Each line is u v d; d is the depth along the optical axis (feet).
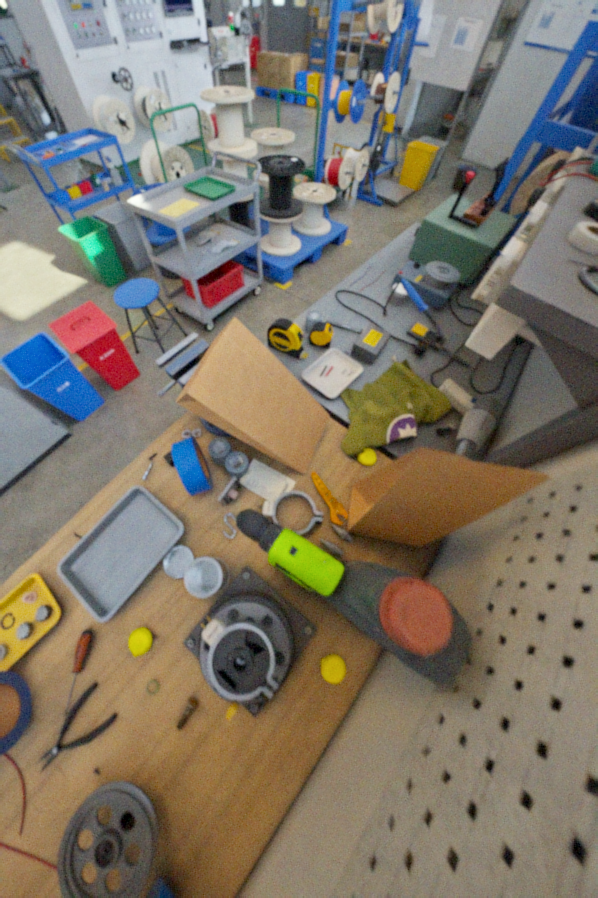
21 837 1.213
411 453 1.137
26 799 1.280
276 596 1.746
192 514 2.010
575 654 0.669
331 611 1.755
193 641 1.596
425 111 13.090
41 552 1.849
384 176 11.487
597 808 0.453
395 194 10.117
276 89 17.063
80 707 1.475
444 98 13.207
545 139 2.898
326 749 1.443
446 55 8.748
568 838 0.457
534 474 0.991
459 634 0.887
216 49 10.720
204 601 1.761
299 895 0.917
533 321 1.008
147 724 1.458
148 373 6.060
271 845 1.238
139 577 1.804
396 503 1.407
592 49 2.288
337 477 2.165
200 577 1.815
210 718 1.484
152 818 1.169
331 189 7.410
